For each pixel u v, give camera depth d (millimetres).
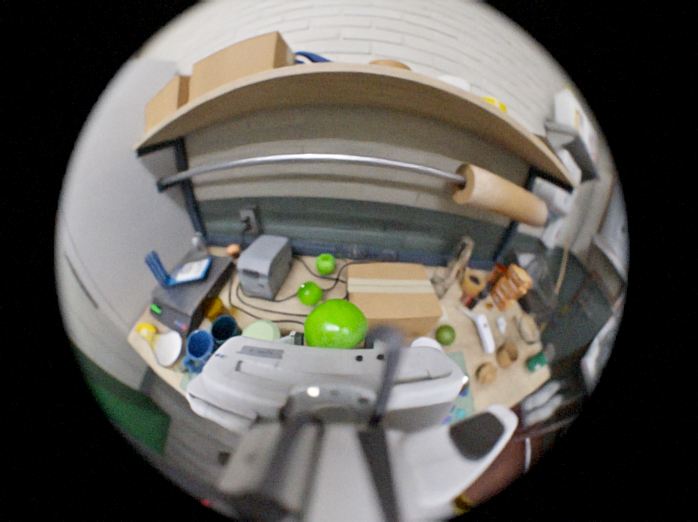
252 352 108
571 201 267
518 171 413
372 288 424
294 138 484
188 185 552
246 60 156
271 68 182
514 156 386
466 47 164
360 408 72
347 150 503
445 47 201
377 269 486
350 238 712
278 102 347
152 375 545
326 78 208
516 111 261
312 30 218
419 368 100
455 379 71
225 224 715
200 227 689
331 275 639
